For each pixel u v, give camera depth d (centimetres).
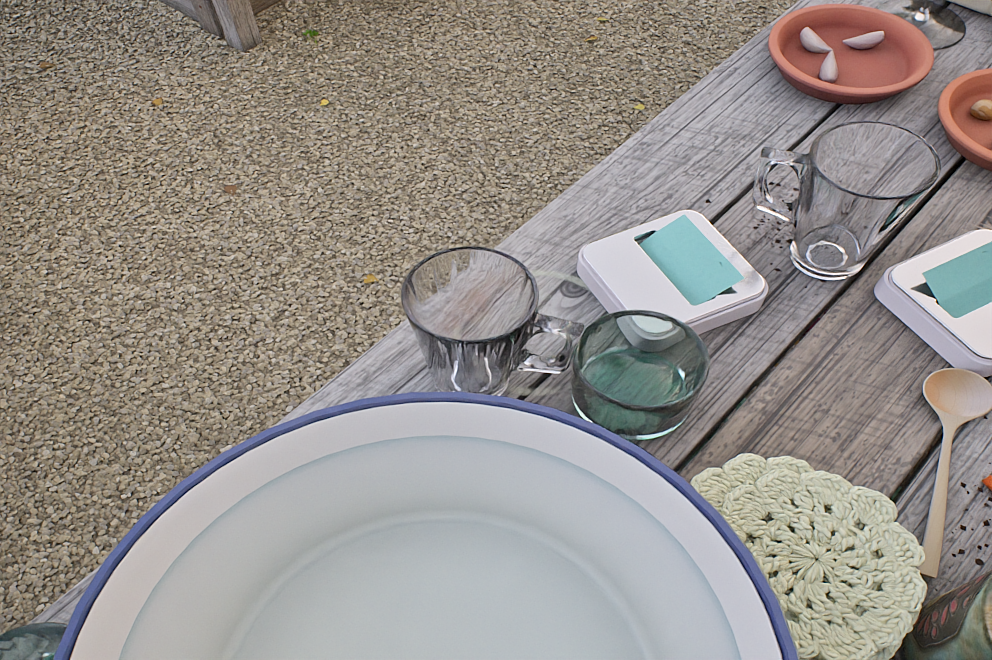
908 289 63.7
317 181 193.0
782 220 71.2
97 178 193.9
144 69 215.4
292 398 160.1
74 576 141.4
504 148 198.2
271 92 209.5
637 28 221.6
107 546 144.8
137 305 172.9
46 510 148.4
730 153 75.8
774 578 49.0
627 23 223.8
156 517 45.7
